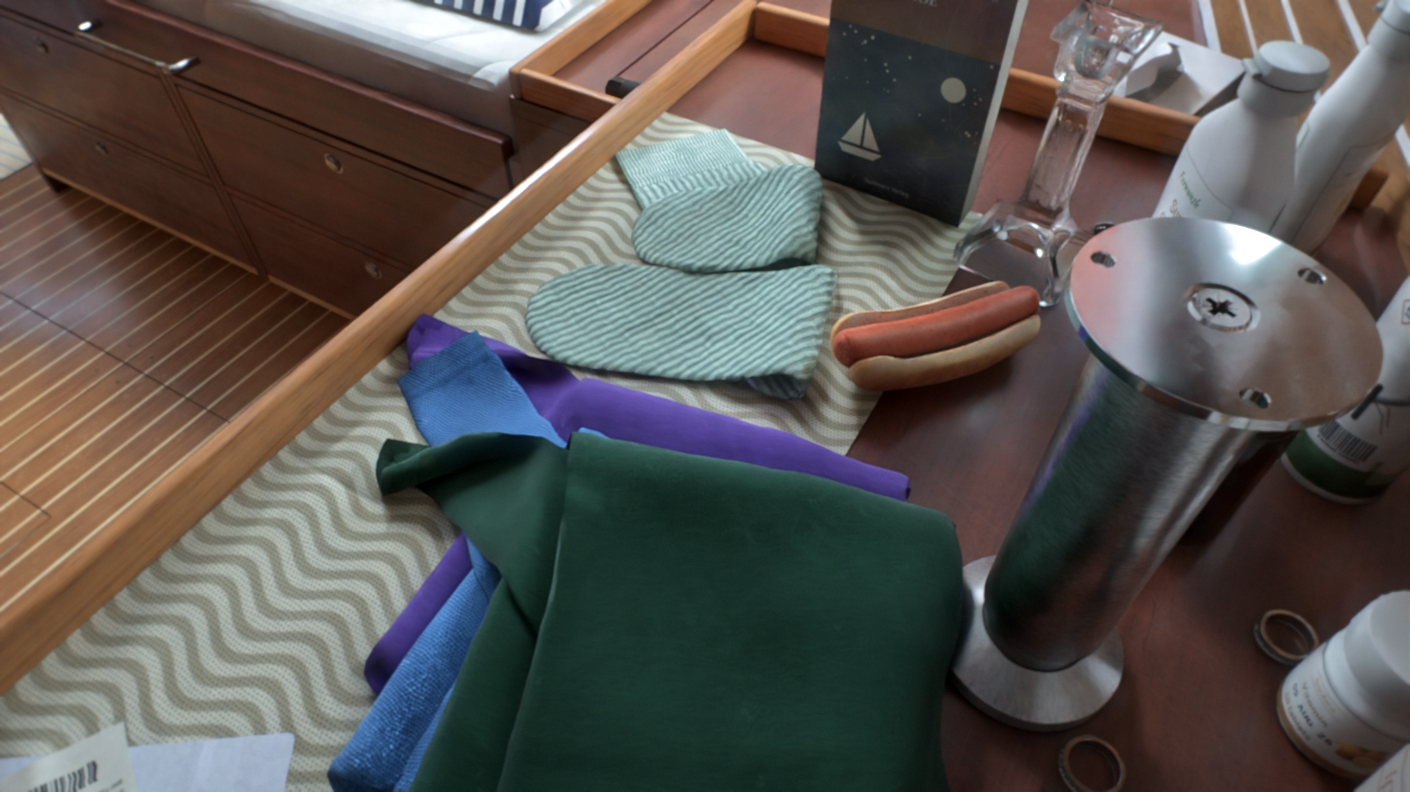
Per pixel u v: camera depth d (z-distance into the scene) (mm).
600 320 524
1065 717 363
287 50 1202
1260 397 223
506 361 491
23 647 378
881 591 368
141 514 406
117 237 1840
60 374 1587
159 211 1710
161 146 1522
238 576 417
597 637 364
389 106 1122
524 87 977
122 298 1718
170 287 1739
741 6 734
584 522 385
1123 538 285
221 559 423
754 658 359
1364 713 330
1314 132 484
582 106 951
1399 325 386
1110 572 300
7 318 1681
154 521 412
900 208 602
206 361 1608
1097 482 276
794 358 485
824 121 592
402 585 414
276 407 451
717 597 375
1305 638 397
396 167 1203
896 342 469
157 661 389
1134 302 244
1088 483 279
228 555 424
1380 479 431
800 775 330
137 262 1788
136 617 403
